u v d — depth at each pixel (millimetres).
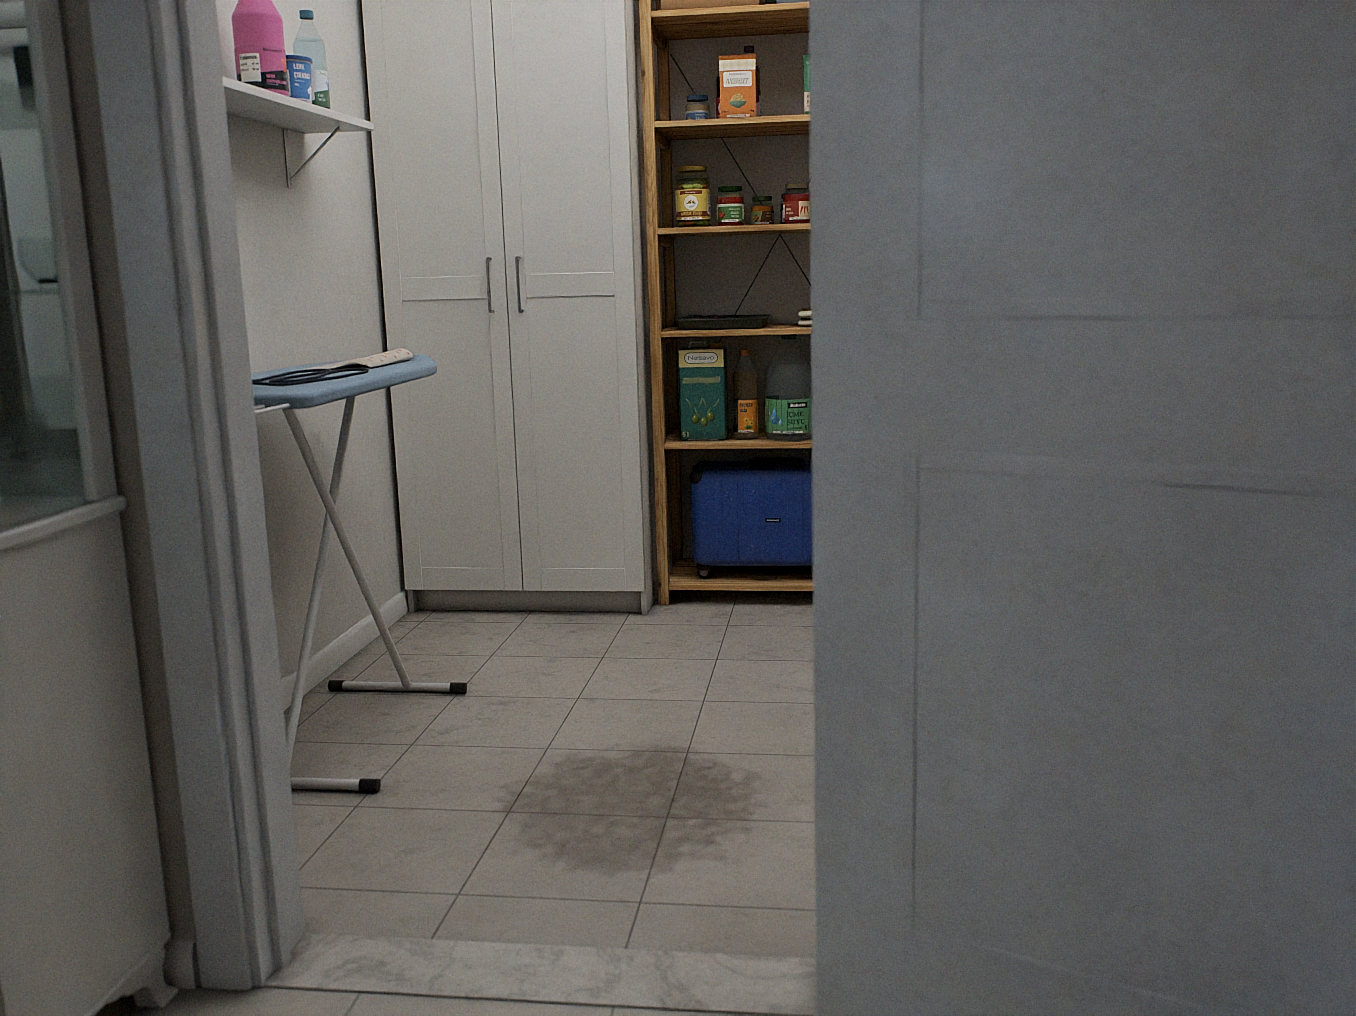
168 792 1810
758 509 3869
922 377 1429
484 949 1934
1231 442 1261
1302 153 1180
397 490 3874
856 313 1459
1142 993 1417
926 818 1530
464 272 3657
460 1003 1798
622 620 3761
